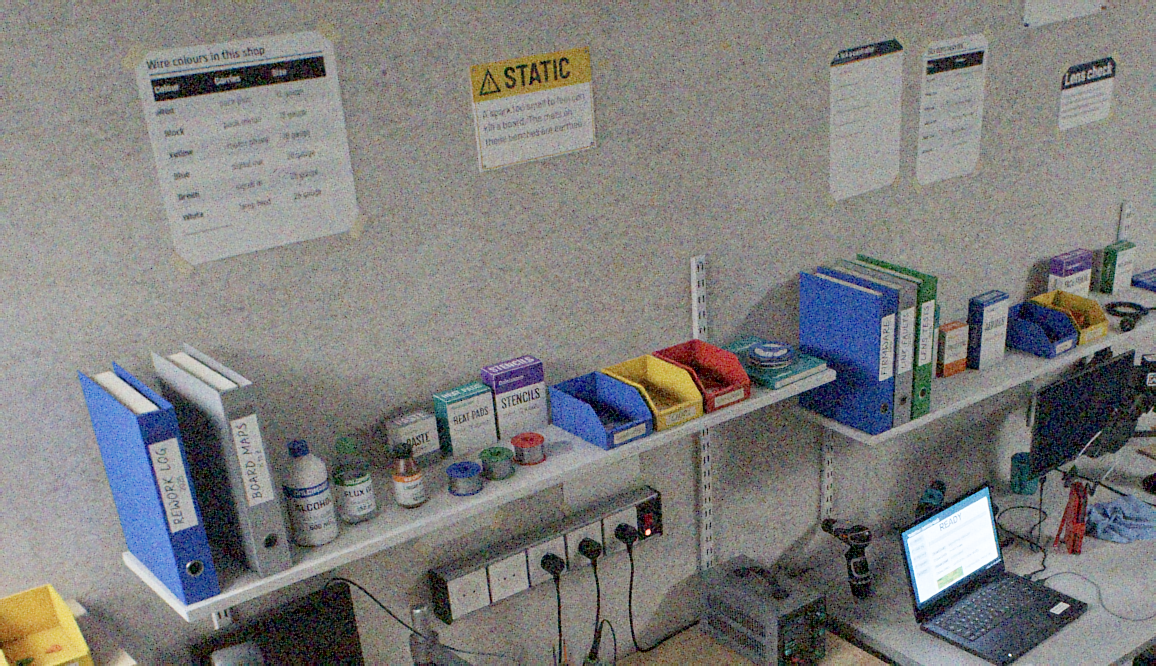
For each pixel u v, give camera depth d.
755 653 2.997
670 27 2.490
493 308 2.477
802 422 3.142
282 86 2.076
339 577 2.487
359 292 2.292
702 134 2.632
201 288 2.116
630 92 2.488
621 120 2.499
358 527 2.228
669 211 2.653
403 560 2.564
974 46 3.027
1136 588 3.264
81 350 2.035
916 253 3.171
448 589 2.598
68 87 1.887
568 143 2.441
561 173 2.460
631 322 2.699
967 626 3.101
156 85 1.959
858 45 2.804
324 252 2.224
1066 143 3.376
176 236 2.060
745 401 2.627
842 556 3.415
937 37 2.943
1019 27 3.100
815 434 3.188
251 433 1.990
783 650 2.925
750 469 3.090
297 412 2.304
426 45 2.200
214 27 1.980
